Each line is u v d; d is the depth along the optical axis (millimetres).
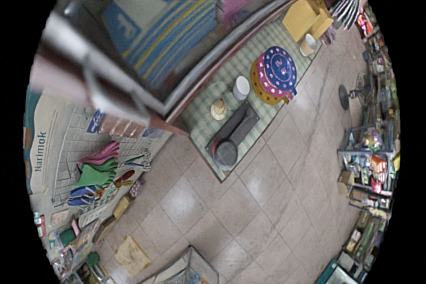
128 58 182
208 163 710
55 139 214
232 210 1550
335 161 1559
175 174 1564
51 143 195
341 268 1050
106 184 571
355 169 1146
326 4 616
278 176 1559
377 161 593
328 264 1493
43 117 130
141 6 160
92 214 804
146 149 1064
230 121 703
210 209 1551
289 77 708
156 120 263
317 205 1542
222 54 329
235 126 703
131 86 164
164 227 1544
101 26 200
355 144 1400
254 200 1553
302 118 1578
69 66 54
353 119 1578
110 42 222
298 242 1528
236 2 288
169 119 323
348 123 1576
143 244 1535
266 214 1546
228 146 352
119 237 1535
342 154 1561
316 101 1585
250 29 331
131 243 1530
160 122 286
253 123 703
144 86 328
